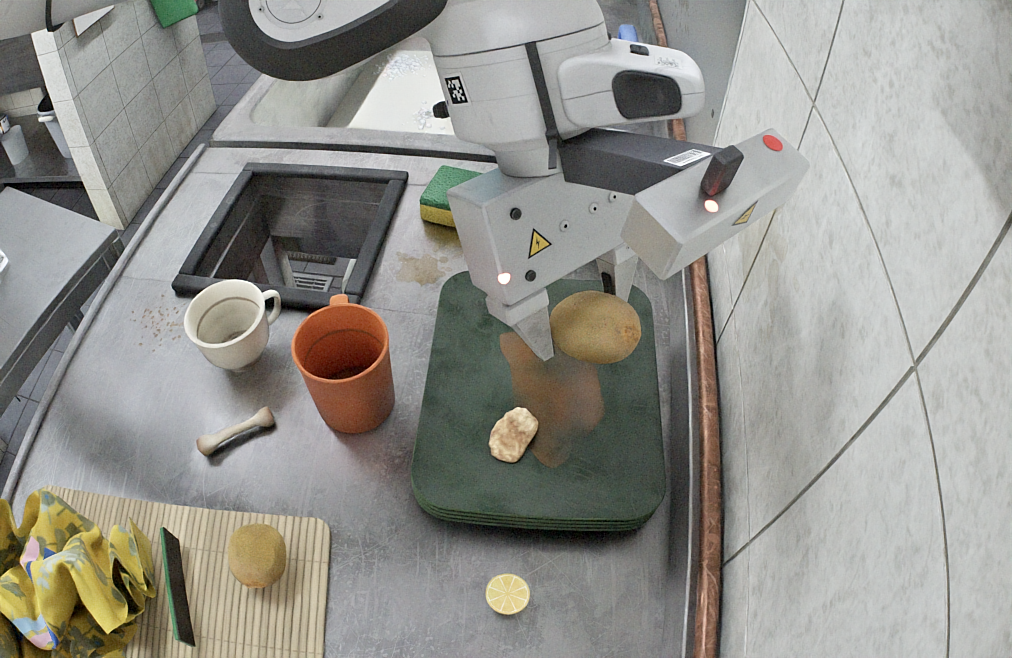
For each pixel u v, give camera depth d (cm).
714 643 35.0
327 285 183.8
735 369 45.8
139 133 197.4
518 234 31.3
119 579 40.8
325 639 42.8
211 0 350.0
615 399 53.5
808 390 31.4
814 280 32.3
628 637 43.2
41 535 39.2
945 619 14.0
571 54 26.0
